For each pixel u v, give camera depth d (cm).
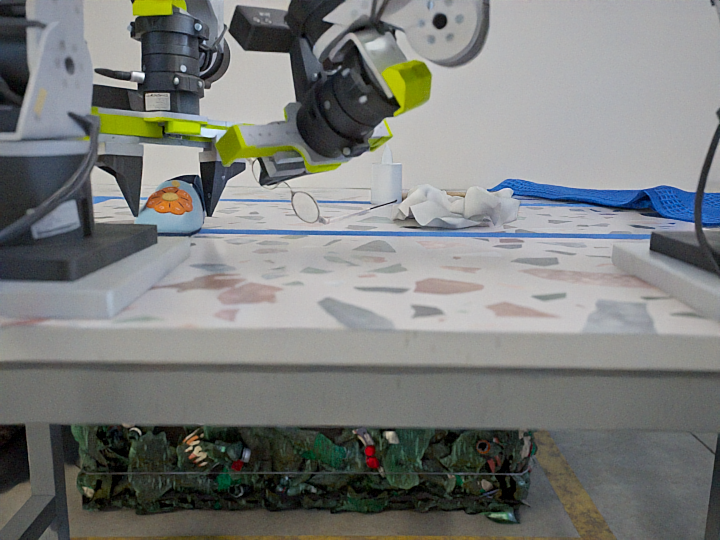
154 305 43.0
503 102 116.1
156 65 65.6
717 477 129.0
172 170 118.6
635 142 117.7
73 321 39.5
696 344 38.9
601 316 42.1
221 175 71.4
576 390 40.6
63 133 46.6
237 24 55.7
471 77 115.1
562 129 117.2
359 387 40.6
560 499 167.4
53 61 45.1
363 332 38.7
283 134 56.9
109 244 45.8
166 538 149.8
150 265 46.9
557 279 51.9
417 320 40.6
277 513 159.5
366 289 47.9
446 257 59.7
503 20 113.1
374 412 40.9
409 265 56.1
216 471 159.9
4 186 42.9
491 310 43.0
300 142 57.9
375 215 85.6
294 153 58.5
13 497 165.6
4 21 43.9
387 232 72.5
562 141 117.6
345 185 119.2
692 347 39.0
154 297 44.9
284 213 86.2
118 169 64.0
